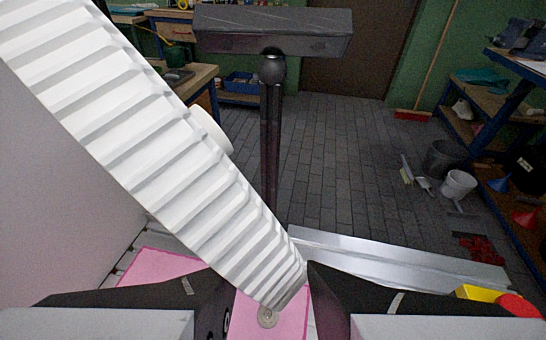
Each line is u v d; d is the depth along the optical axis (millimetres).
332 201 1520
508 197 1406
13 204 213
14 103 202
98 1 231
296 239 392
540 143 1513
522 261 1238
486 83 1972
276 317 299
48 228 247
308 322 310
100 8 235
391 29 2272
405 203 1526
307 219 1405
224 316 72
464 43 2082
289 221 1390
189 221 50
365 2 2186
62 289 273
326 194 1567
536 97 1673
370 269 356
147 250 368
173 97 53
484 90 1916
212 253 55
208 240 54
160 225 405
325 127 2246
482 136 1577
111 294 54
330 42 179
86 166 278
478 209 1503
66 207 262
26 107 211
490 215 1469
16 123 206
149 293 55
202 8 175
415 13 2141
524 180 1429
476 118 2175
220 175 54
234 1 2150
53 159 241
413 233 1351
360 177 1706
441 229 1378
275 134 240
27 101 211
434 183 1679
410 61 2267
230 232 57
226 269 57
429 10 1990
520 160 1471
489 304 52
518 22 1100
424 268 365
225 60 2677
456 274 357
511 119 1580
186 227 51
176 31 2013
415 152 1964
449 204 1530
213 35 175
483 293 283
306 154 1900
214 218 54
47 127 230
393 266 360
